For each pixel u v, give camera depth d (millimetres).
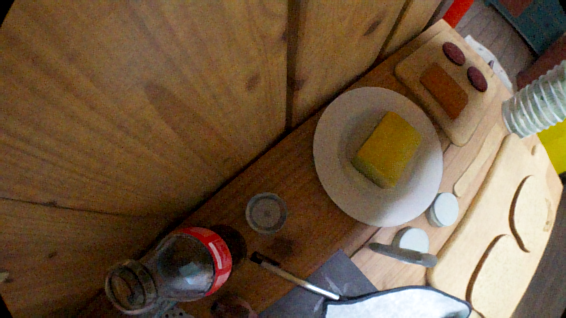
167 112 101
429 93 272
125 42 56
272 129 232
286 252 236
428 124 256
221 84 115
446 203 230
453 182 255
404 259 151
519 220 210
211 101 121
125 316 207
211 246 139
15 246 59
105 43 50
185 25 69
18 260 64
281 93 186
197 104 114
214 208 246
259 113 178
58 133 56
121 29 51
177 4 59
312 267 232
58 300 140
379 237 240
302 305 220
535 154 251
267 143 253
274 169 258
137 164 112
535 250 208
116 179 105
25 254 68
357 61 233
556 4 815
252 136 205
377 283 227
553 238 928
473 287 192
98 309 206
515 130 263
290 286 227
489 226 222
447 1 262
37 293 95
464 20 1388
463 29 1352
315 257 235
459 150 266
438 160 245
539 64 959
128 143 94
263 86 151
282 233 241
